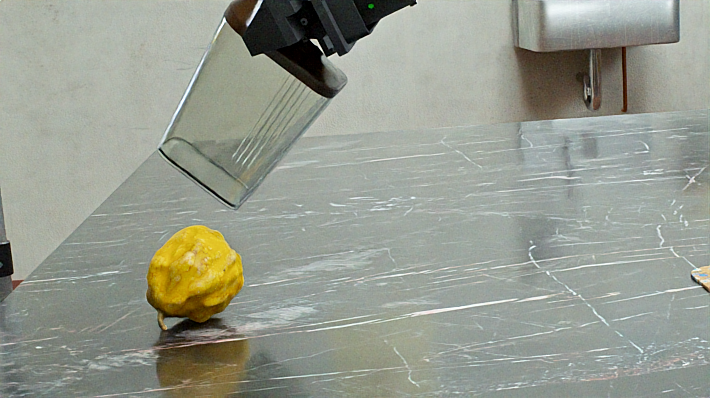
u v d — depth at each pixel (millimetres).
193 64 3320
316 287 913
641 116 1804
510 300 840
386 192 1303
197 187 1423
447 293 870
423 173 1413
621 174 1315
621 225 1057
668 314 781
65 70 3309
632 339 734
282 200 1297
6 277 1604
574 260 942
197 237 837
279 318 834
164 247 836
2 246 1591
